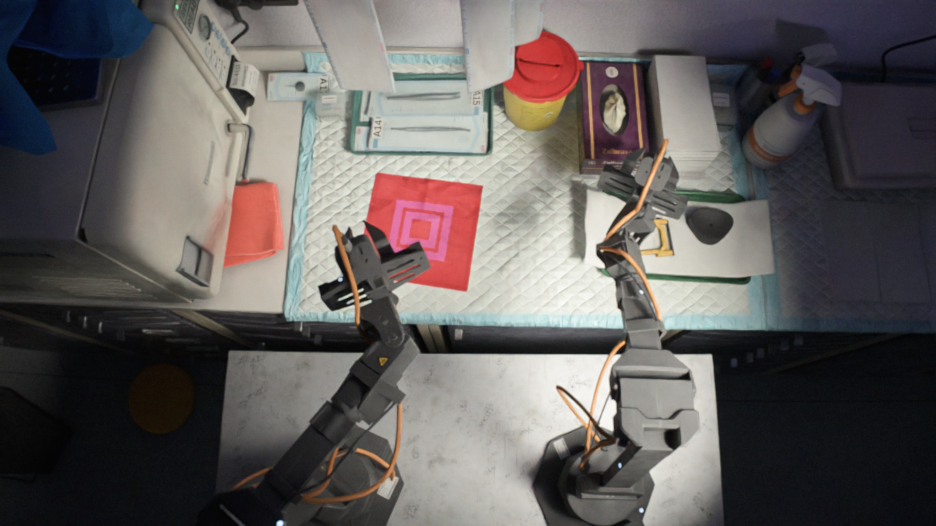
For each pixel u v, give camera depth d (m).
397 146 1.241
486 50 0.892
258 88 1.299
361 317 0.791
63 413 1.982
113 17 0.831
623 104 1.225
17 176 0.808
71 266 0.907
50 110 0.834
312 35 1.221
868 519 1.878
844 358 1.577
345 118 1.275
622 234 0.972
